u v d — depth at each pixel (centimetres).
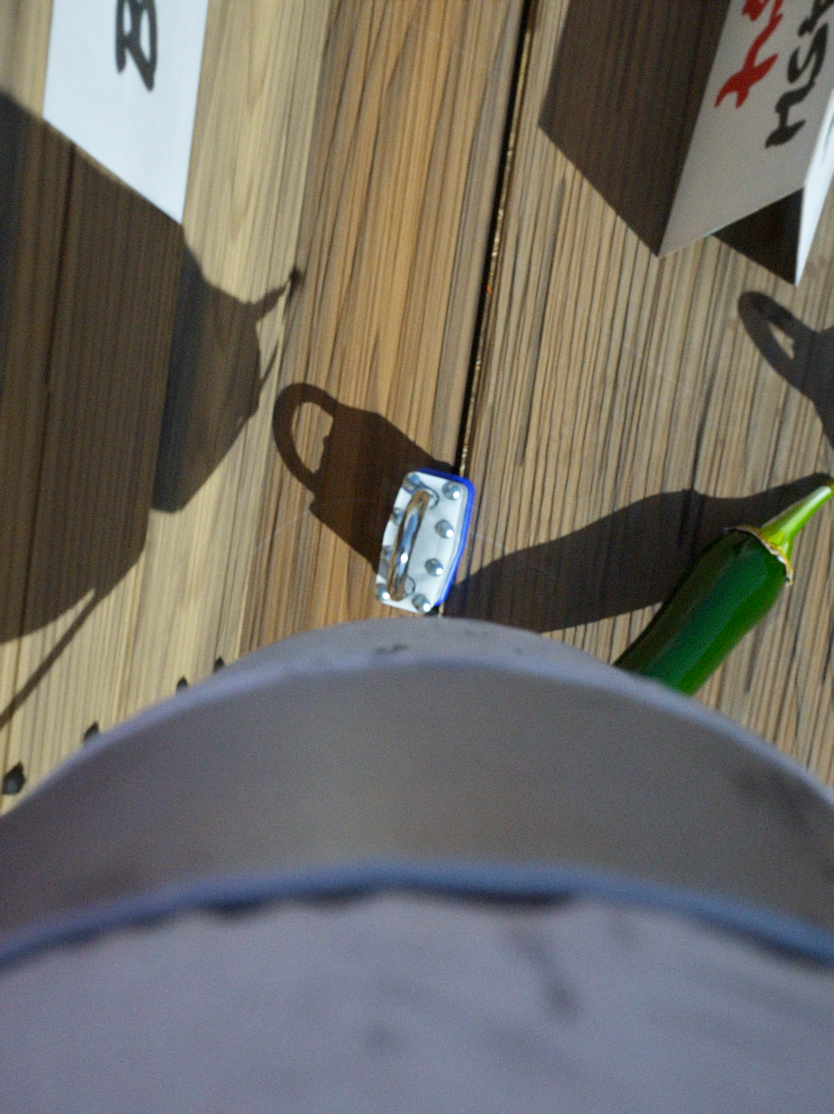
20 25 12.3
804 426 24.6
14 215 12.7
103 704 18.2
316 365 26.7
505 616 26.5
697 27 24.2
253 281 22.5
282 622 27.6
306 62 23.6
